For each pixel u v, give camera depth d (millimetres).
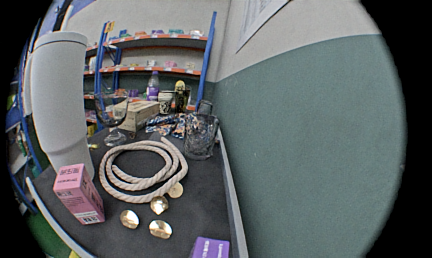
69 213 61
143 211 129
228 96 492
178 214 140
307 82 82
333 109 53
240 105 305
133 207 129
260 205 129
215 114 906
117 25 1072
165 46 1298
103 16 903
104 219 89
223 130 489
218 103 823
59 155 71
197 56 1393
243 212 168
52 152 59
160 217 129
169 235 103
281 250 60
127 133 322
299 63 90
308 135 80
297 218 65
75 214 56
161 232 103
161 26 1186
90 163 137
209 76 1502
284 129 118
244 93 283
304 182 73
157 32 912
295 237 56
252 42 241
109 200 121
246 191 181
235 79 400
